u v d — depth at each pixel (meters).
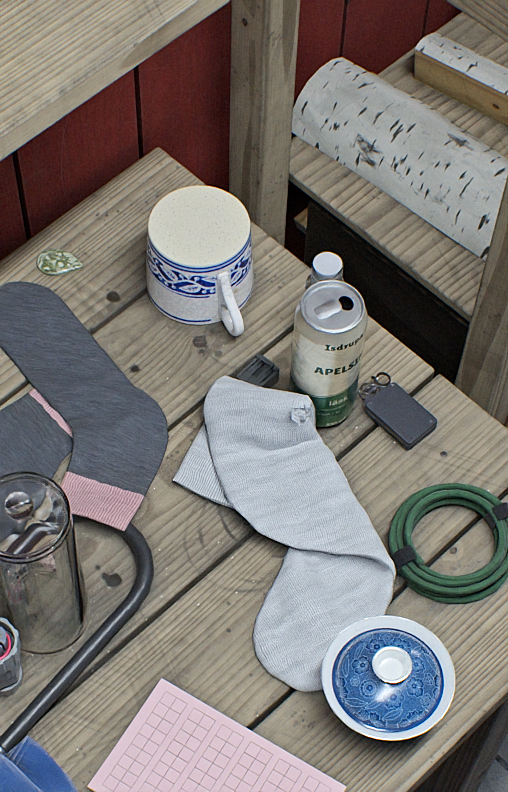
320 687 1.182
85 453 1.280
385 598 1.209
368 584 1.218
